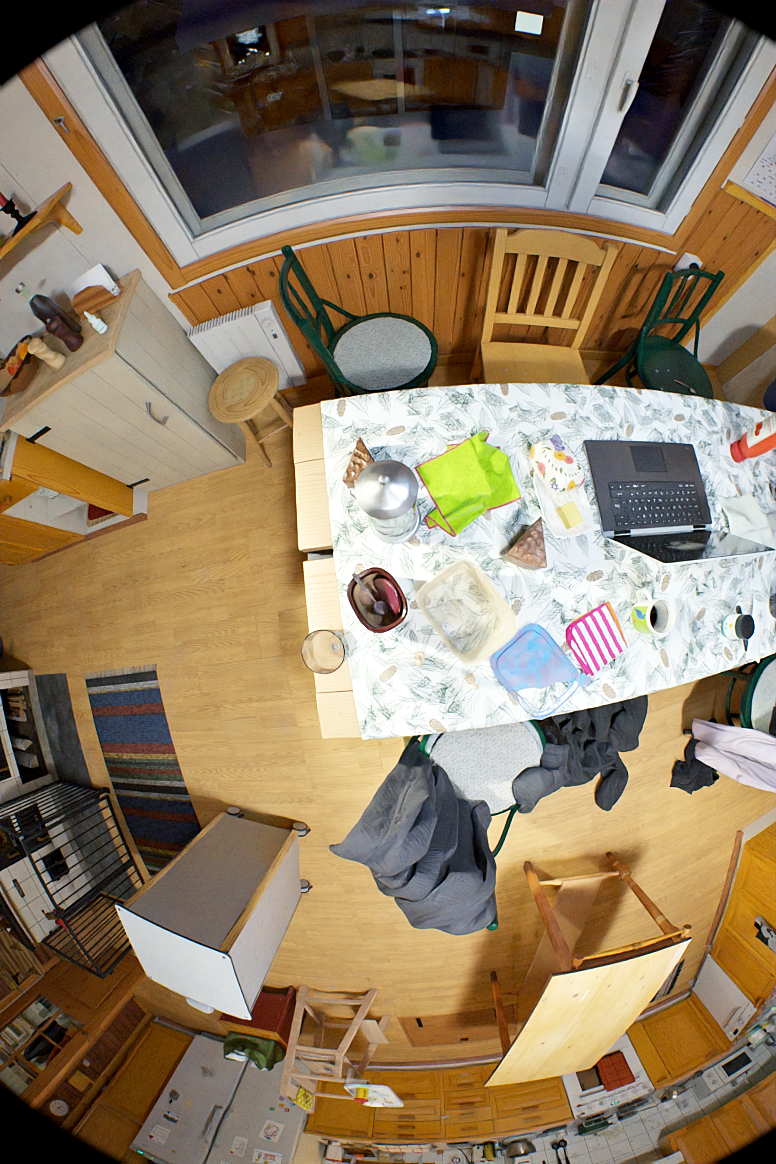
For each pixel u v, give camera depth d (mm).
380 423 810
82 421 831
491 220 783
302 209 655
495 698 759
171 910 695
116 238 500
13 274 359
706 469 796
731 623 723
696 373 1128
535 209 730
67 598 1558
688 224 642
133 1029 913
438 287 1097
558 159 512
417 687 766
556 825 1447
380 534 765
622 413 808
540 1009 662
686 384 1124
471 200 697
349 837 595
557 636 770
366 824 624
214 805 1470
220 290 882
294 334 1222
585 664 755
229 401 1144
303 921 1412
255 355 1180
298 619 1533
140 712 1503
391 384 1112
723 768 1049
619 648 751
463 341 1449
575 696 755
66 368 613
